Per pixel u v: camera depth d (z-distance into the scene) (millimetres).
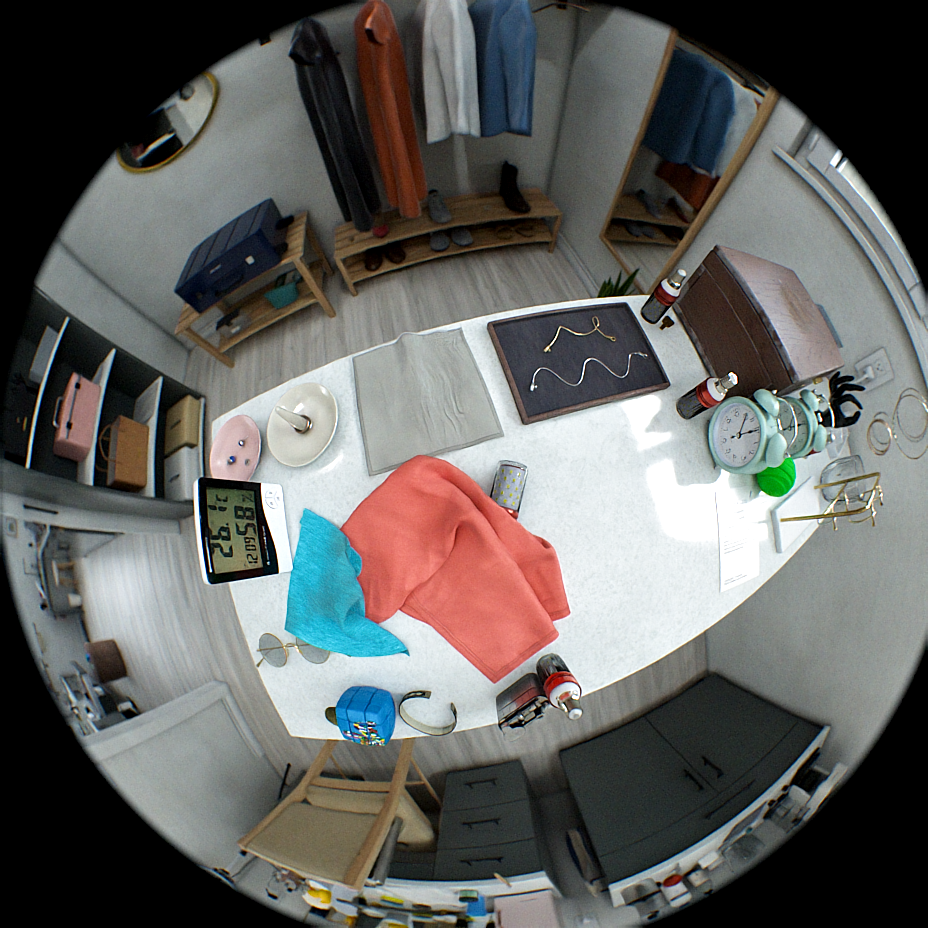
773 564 276
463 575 265
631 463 302
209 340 1346
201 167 349
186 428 1045
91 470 408
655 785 490
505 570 254
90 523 469
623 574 281
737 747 429
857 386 175
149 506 771
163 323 987
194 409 1124
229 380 1283
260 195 712
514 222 1284
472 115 462
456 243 1264
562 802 799
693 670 1018
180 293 649
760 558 279
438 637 271
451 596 271
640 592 278
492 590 267
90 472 401
